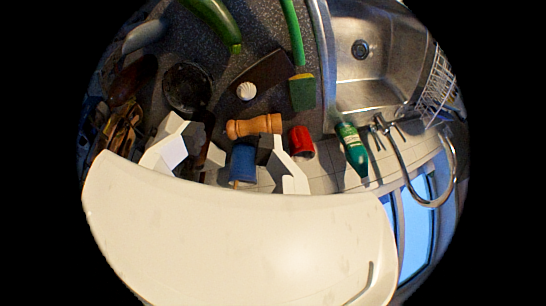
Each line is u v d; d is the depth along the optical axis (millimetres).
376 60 212
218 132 339
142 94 135
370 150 337
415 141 237
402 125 297
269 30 114
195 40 99
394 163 271
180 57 116
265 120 266
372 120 304
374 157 320
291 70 156
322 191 351
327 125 343
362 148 268
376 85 279
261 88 185
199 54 127
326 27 98
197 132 59
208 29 89
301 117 313
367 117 301
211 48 125
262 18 92
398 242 200
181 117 253
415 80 108
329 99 251
